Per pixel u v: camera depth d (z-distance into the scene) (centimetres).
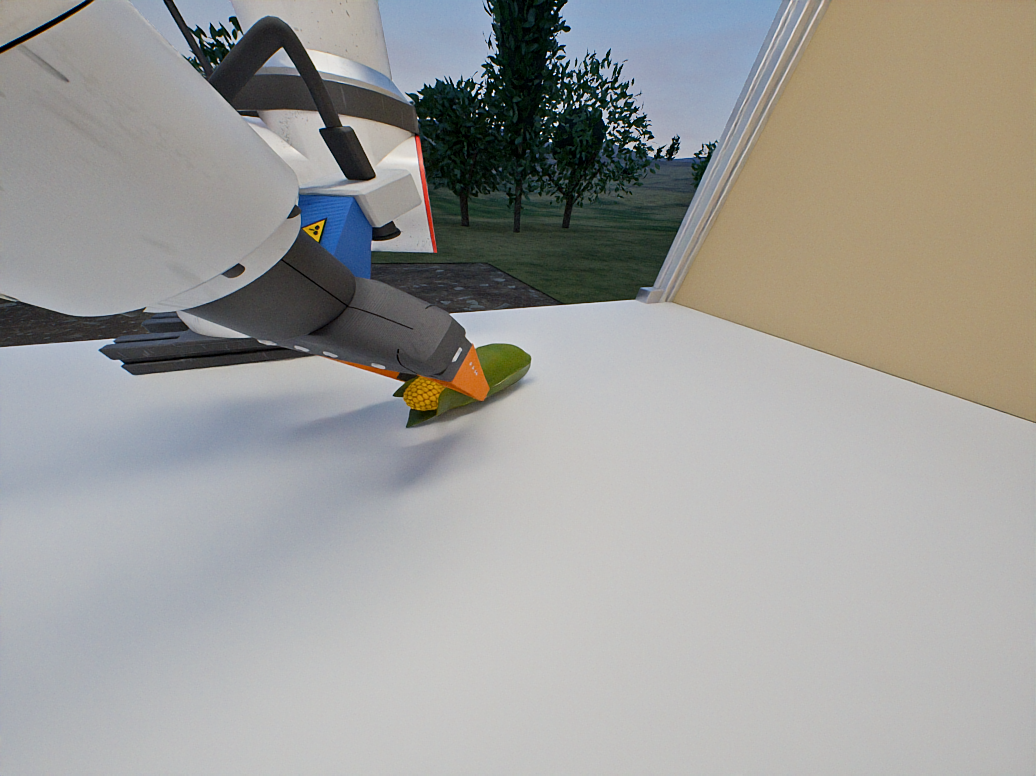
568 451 23.2
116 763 9.6
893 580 16.1
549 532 17.3
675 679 12.1
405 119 22.4
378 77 20.3
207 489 18.4
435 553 15.9
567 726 10.8
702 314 58.4
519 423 25.8
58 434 21.6
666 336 46.6
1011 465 24.8
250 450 21.3
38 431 21.7
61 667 11.4
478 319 48.2
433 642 12.7
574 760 10.2
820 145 38.6
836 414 30.0
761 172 44.9
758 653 13.0
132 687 11.0
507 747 10.3
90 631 12.3
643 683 12.0
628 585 15.1
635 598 14.6
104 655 11.7
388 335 11.0
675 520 18.5
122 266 5.6
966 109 29.2
